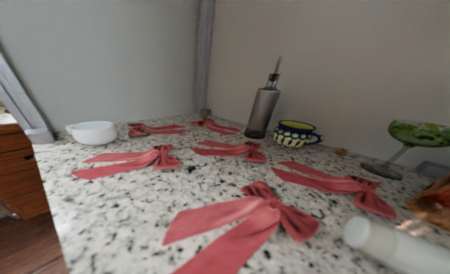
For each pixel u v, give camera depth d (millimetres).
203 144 406
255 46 491
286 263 153
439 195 208
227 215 199
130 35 424
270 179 284
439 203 207
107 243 157
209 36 566
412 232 199
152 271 138
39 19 305
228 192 243
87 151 328
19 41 301
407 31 301
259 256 157
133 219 185
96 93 433
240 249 161
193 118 659
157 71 527
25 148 643
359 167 356
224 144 417
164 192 232
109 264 140
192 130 510
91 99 431
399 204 248
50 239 820
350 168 348
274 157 371
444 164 339
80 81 396
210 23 543
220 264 146
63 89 380
